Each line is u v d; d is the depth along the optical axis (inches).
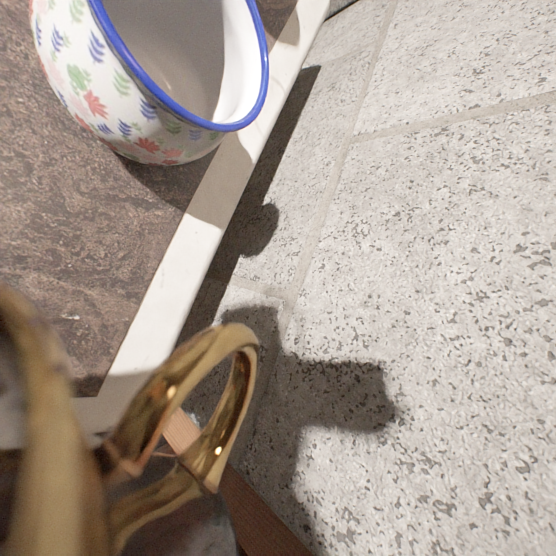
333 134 12.03
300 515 6.26
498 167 6.84
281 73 9.66
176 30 5.03
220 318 11.44
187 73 5.77
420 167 8.39
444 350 5.93
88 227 5.34
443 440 5.25
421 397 5.82
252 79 4.55
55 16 2.82
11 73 4.02
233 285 11.90
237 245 13.02
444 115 8.69
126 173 5.79
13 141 4.18
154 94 3.01
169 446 42.79
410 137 9.16
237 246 12.98
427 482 5.12
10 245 4.37
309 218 10.64
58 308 5.11
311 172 11.83
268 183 13.68
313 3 10.61
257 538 7.55
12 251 4.40
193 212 7.51
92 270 5.53
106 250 5.70
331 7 17.86
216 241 8.48
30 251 4.61
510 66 7.84
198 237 7.80
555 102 6.62
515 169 6.55
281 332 9.14
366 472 5.83
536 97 6.99
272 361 8.85
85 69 3.10
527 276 5.52
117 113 3.56
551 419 4.45
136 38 5.00
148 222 6.41
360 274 8.14
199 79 5.83
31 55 4.17
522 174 6.40
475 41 9.14
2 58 3.90
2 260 4.31
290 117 15.35
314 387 7.50
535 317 5.16
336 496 5.98
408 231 7.73
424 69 10.16
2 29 3.84
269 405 8.14
